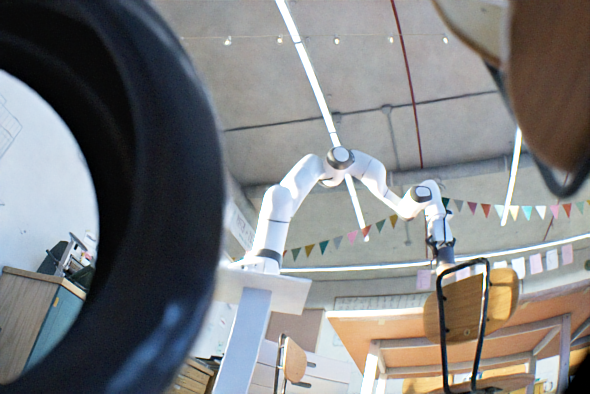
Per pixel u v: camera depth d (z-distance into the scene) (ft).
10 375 5.693
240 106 16.594
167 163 1.242
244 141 18.048
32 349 5.927
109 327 0.950
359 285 24.422
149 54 1.429
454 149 14.548
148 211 1.168
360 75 13.703
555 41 0.737
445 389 2.893
